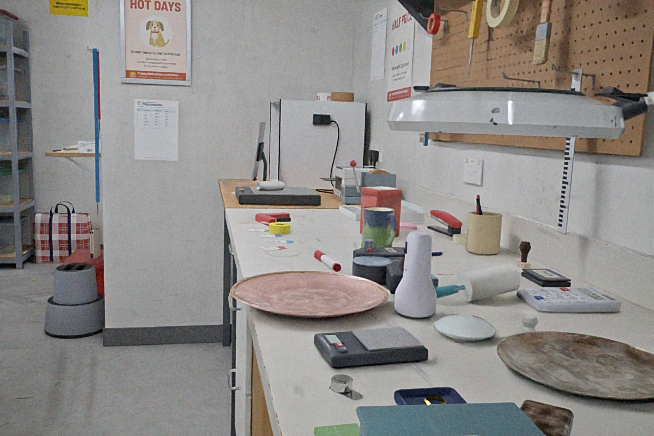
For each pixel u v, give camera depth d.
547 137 1.340
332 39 3.161
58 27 4.910
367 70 2.906
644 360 0.783
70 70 4.978
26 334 3.303
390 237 1.408
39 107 4.976
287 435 0.574
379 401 0.652
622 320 0.970
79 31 4.945
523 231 1.443
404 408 0.512
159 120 3.050
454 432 0.474
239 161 3.165
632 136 1.074
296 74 3.153
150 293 3.182
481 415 0.504
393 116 0.500
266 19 3.079
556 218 1.343
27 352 3.053
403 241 1.580
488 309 1.004
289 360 0.756
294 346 0.805
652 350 0.838
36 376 2.777
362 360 0.737
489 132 0.434
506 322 0.939
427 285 0.936
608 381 0.720
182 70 3.033
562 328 0.919
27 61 4.855
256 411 1.650
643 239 1.077
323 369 0.732
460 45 1.798
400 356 0.751
